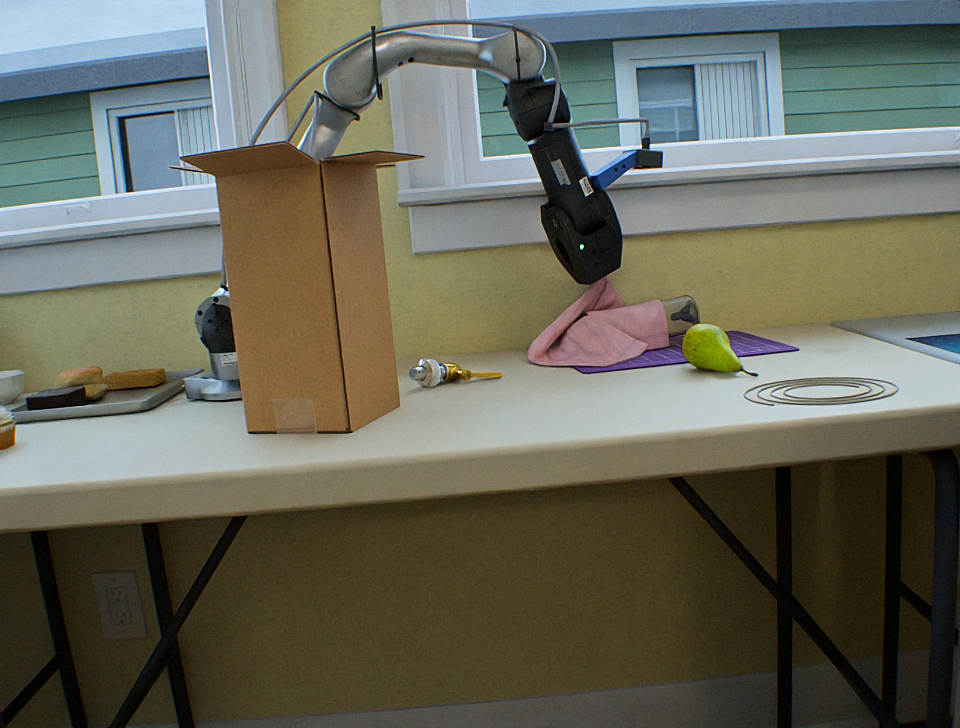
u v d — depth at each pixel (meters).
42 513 0.784
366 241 0.934
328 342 0.878
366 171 0.939
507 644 1.473
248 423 0.926
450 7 1.360
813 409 0.820
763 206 1.349
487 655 1.476
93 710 1.477
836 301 1.392
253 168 0.858
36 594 1.439
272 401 0.911
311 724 1.479
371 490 0.787
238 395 1.133
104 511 0.785
